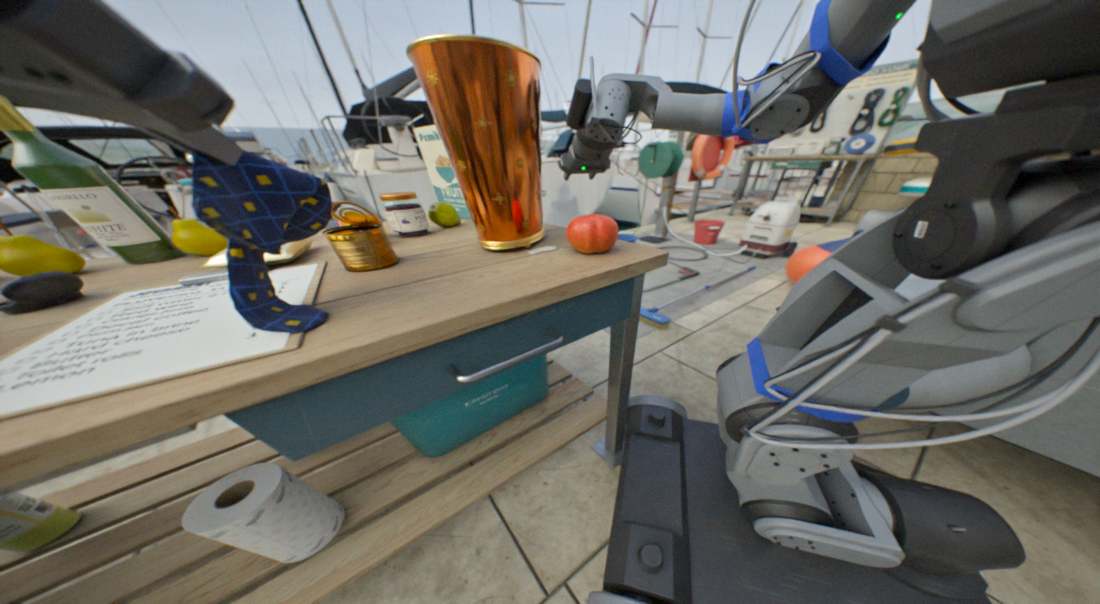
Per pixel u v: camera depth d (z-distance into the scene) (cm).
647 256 47.1
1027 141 18.6
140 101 16.7
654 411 82.1
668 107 49.4
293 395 27.1
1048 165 22.2
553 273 41.7
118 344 27.9
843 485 56.7
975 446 91.9
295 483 50.9
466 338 35.3
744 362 44.1
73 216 46.7
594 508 79.5
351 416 31.6
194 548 56.2
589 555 70.3
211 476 69.2
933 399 48.8
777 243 237.4
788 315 38.9
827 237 303.5
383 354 28.9
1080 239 18.3
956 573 50.1
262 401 24.9
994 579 64.0
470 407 68.3
